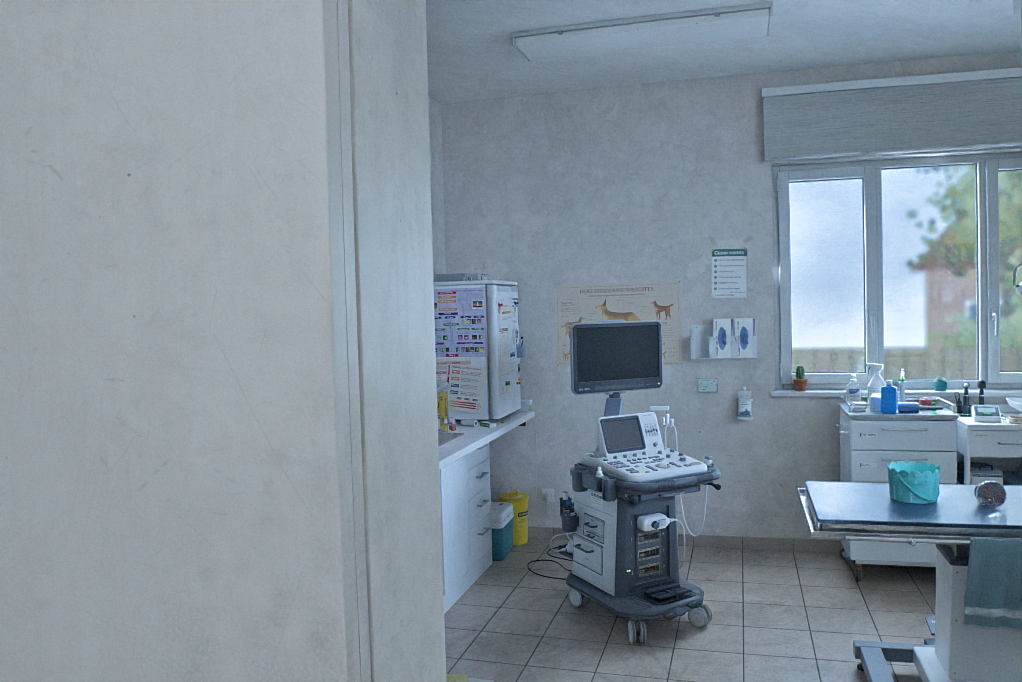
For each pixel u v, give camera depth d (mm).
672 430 4865
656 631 3601
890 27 3863
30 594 662
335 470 573
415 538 714
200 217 596
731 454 4773
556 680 3150
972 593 2505
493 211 5119
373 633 629
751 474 4746
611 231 4913
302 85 567
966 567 2739
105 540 636
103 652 643
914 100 4352
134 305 617
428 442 748
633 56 4282
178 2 593
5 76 644
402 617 683
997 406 4047
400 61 697
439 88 4816
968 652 2747
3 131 647
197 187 595
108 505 633
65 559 649
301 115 568
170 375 610
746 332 4621
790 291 4739
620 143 4872
